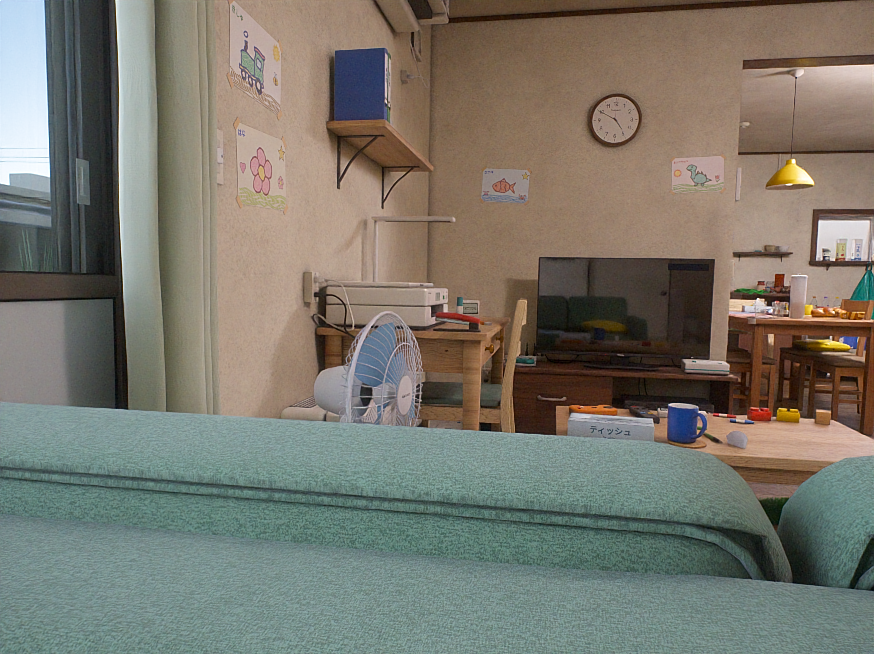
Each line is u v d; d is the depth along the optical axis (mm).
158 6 1065
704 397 3492
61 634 240
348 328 1987
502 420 2396
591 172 3506
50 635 240
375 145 2278
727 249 3411
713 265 3211
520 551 306
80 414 411
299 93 1817
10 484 366
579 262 3329
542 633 243
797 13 3261
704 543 304
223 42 1401
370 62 2011
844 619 258
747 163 6913
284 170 1731
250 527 331
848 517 310
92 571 287
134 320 1077
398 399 1229
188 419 400
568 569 299
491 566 300
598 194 3508
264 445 363
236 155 1474
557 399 3182
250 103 1532
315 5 1912
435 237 3691
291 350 1821
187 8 1074
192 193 1102
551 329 3382
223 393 1452
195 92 1095
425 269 3657
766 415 2009
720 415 2061
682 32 3367
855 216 6917
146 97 1054
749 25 3306
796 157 6821
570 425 1732
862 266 6789
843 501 320
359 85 2024
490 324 2274
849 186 6751
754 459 1583
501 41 3538
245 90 1503
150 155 1059
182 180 1093
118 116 1170
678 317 3261
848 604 270
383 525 323
